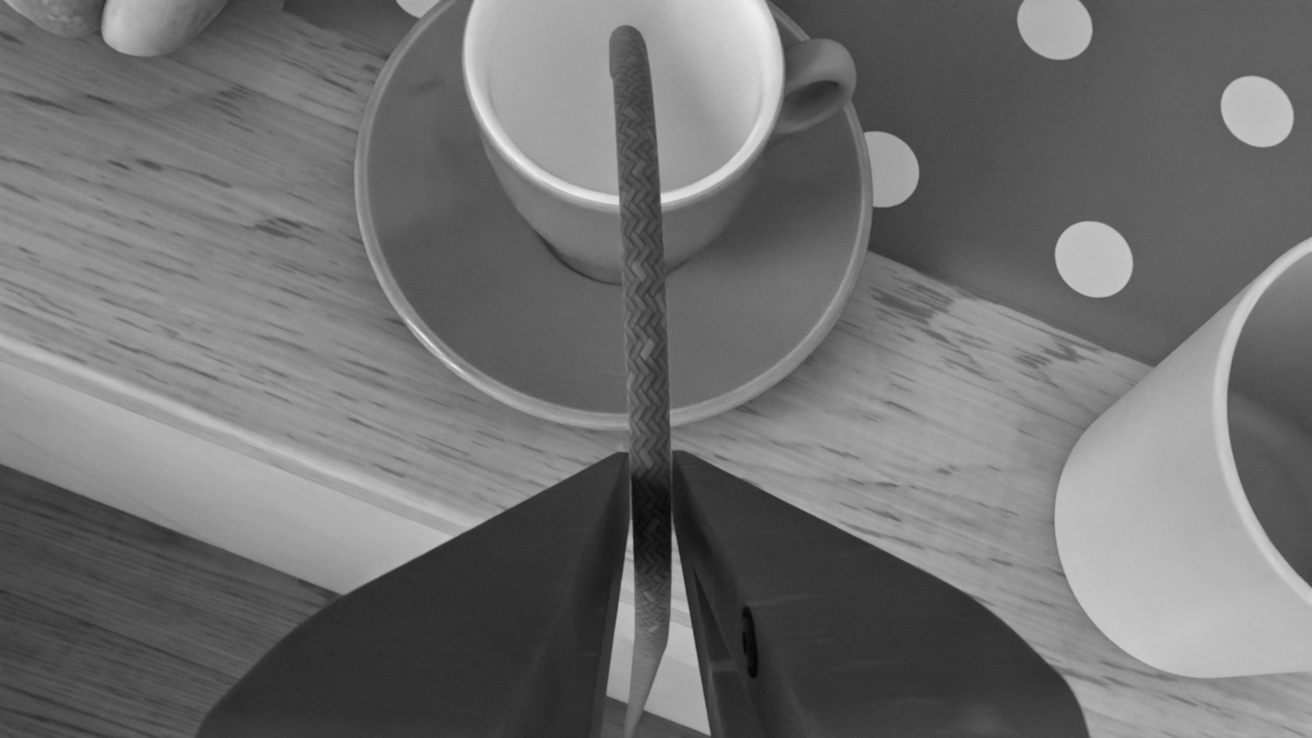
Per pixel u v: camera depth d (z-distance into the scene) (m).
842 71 0.228
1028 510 0.273
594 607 0.115
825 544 0.107
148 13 0.235
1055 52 0.298
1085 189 0.291
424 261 0.249
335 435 0.254
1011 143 0.291
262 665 0.078
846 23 0.291
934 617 0.089
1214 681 0.271
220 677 0.995
